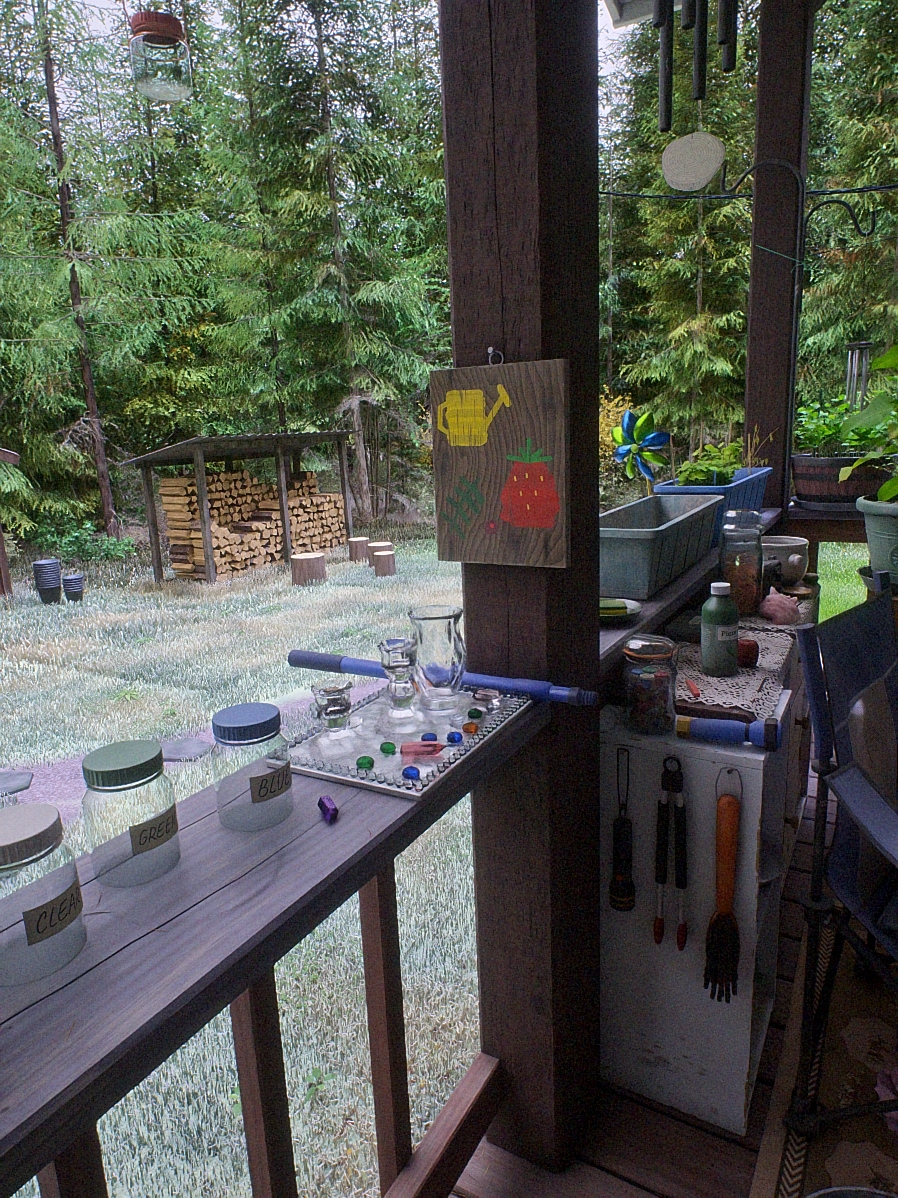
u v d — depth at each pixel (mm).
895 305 12390
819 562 9895
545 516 969
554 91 899
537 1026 1173
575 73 948
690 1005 1264
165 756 5048
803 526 2920
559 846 1097
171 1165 2223
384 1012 998
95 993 523
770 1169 1202
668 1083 1317
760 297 2823
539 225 915
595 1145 1263
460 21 911
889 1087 1293
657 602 1545
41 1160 433
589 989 1266
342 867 664
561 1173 1219
